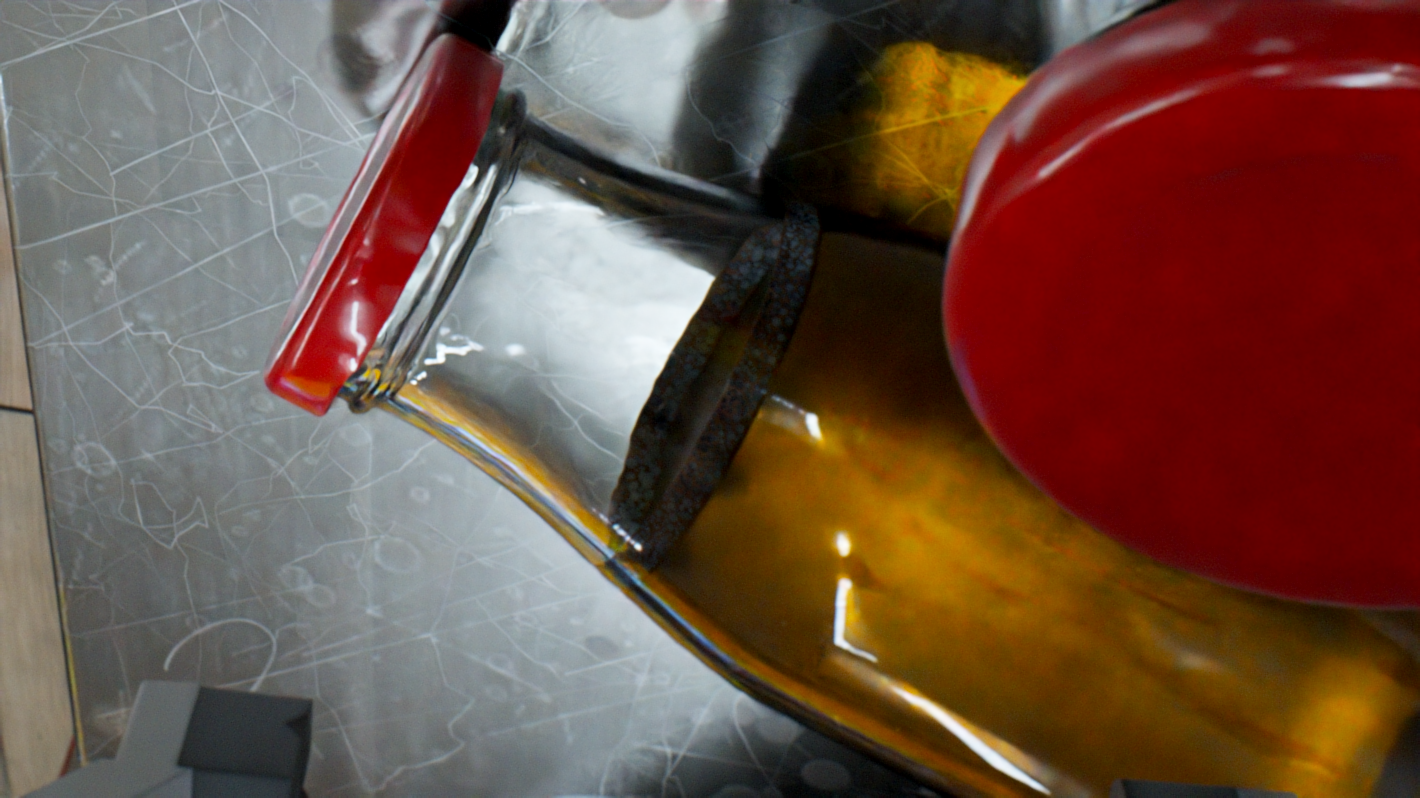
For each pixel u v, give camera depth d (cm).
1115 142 17.3
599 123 38.4
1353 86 16.7
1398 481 18.7
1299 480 18.9
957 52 36.2
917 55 36.4
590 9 37.1
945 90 36.7
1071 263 18.0
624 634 45.2
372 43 38.4
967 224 18.2
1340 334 18.0
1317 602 19.5
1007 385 18.8
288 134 39.8
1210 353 18.3
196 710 26.9
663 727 46.5
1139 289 18.1
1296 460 18.8
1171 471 19.1
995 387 18.9
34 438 182.0
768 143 37.9
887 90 36.9
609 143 38.6
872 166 37.8
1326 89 16.7
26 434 181.9
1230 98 16.9
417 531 44.7
